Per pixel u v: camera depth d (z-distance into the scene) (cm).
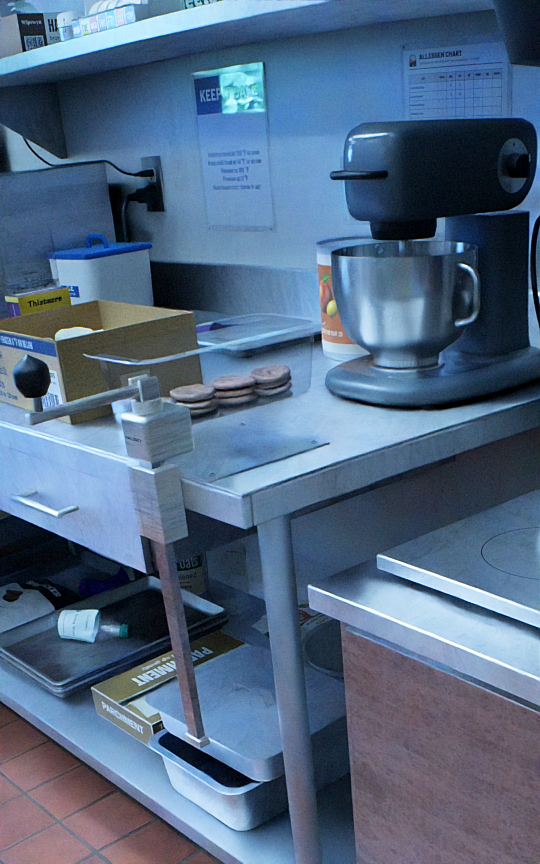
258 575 240.5
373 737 121.7
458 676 105.2
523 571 105.2
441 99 140.9
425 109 143.8
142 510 112.2
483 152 117.8
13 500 140.4
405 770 120.1
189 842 202.1
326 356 155.1
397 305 120.0
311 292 178.2
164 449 106.7
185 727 162.8
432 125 111.3
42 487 139.9
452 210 119.2
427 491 185.7
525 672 93.6
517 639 99.0
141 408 104.1
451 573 105.4
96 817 210.2
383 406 129.2
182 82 177.2
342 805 167.4
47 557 295.0
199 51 167.0
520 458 166.0
